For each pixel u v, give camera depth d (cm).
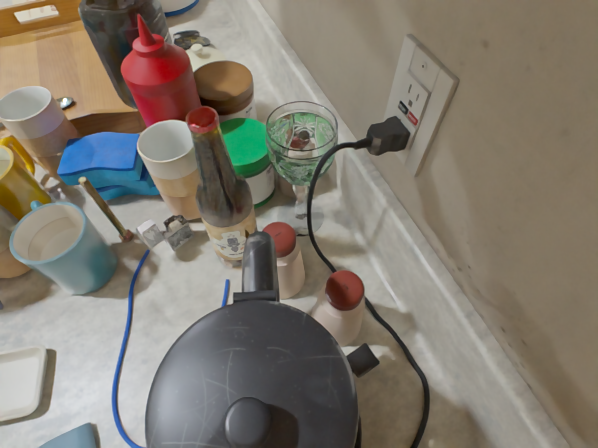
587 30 18.2
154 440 18.7
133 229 51.5
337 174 52.6
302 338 21.4
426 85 30.3
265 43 65.1
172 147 47.7
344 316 36.3
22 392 39.4
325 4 43.6
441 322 37.9
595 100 18.9
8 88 67.4
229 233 40.2
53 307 45.2
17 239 40.3
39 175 57.0
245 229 41.1
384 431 37.9
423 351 42.3
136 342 42.9
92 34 43.1
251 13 67.3
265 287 24.9
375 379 40.7
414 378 40.8
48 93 47.8
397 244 41.7
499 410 33.0
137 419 38.5
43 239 44.1
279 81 64.7
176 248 49.4
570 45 19.2
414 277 40.4
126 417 38.6
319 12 45.8
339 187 53.5
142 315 44.7
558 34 19.6
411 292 42.3
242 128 48.5
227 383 19.8
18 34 77.4
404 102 33.6
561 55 19.8
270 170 49.5
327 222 52.2
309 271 48.0
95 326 43.9
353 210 51.2
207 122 29.6
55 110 47.7
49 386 40.2
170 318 44.5
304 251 49.6
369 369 37.5
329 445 18.5
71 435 36.1
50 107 46.7
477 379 34.9
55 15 77.9
